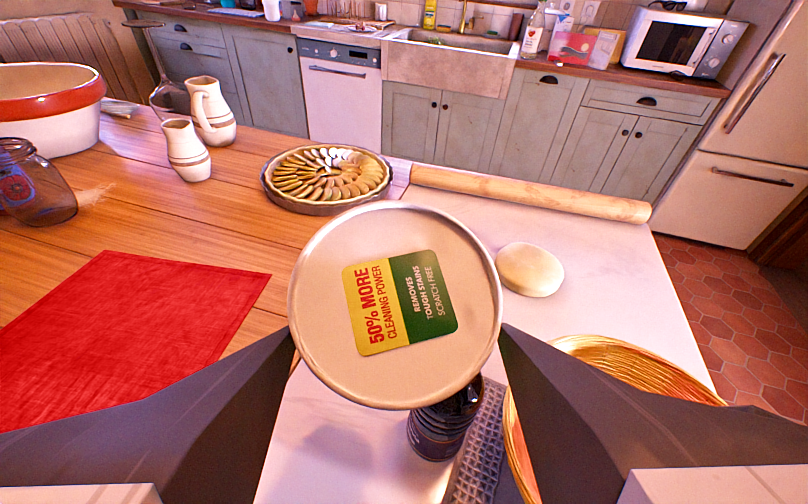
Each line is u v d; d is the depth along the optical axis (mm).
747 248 2226
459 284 108
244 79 2477
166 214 614
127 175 701
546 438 73
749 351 1609
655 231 2273
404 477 334
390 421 373
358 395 93
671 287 571
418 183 745
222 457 62
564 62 1896
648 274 591
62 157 734
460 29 2323
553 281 520
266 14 2148
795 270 2108
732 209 2004
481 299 107
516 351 92
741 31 1653
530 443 82
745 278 2012
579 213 709
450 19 2355
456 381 97
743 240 2097
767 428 56
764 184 1877
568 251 623
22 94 771
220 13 2249
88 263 511
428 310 104
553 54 1882
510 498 325
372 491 323
